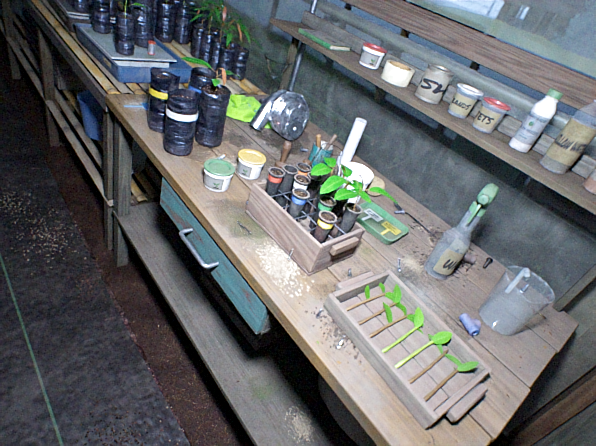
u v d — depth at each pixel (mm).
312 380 1260
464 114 1118
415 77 1293
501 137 1090
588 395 1095
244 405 1132
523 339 945
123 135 1393
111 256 1808
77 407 1272
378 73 1285
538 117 976
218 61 1741
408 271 1027
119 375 1391
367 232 1121
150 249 1508
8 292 1521
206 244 1003
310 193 1003
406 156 3866
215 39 1787
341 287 855
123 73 1420
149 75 1488
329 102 4311
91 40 1514
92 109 1880
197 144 1242
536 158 1021
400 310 890
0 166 2072
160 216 1675
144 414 1313
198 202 1006
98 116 1908
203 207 995
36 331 1431
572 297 1043
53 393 1284
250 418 1108
